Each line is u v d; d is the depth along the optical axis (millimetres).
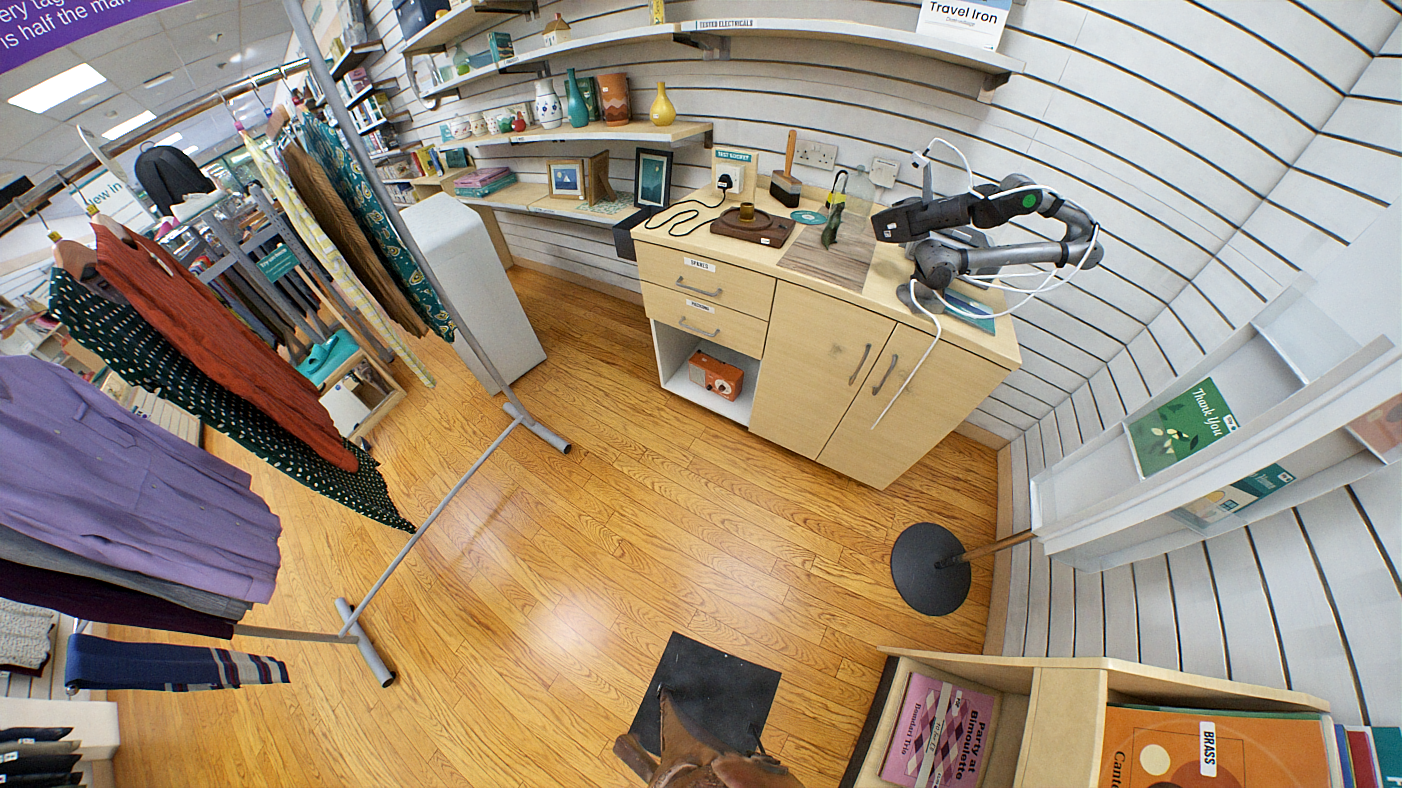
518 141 1128
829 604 1005
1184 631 280
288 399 444
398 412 1506
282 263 896
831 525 1186
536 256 2201
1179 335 502
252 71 1509
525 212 1889
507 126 1193
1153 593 386
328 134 303
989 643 826
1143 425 355
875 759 589
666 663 895
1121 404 684
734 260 792
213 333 285
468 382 1641
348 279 437
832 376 906
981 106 591
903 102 694
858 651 898
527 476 1309
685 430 1461
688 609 1010
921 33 471
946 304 623
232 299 974
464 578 1024
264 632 450
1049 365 949
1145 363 616
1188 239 435
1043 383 1007
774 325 884
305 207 1106
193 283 305
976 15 381
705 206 981
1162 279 535
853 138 850
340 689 673
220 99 188
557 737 726
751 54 779
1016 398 1123
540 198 1448
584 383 1631
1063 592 651
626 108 983
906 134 754
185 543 237
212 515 338
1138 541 369
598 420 1493
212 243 1015
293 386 502
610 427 1470
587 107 1042
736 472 1335
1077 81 412
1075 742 210
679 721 553
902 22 541
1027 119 545
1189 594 304
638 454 1386
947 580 992
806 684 845
